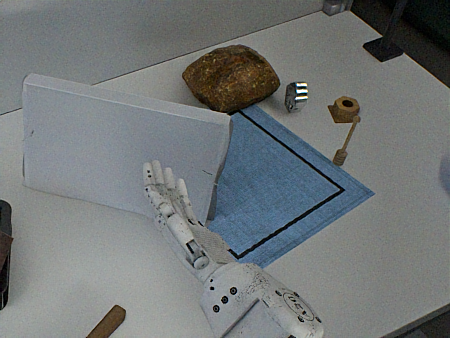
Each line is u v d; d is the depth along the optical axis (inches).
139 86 63.94
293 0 68.35
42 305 49.96
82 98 48.69
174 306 50.02
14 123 60.92
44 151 53.17
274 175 57.53
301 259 52.57
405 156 59.02
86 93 48.58
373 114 62.03
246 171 57.77
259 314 33.39
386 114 62.04
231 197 56.08
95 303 50.10
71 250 52.87
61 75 61.65
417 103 62.93
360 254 52.90
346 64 66.06
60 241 53.36
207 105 61.89
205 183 50.77
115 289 50.83
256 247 53.14
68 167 53.60
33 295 50.45
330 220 54.78
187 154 49.42
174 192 39.77
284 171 57.80
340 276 51.69
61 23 57.96
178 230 34.96
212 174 50.15
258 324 33.31
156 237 53.67
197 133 47.92
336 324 49.26
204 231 37.88
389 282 51.42
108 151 51.33
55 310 49.72
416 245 53.46
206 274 35.90
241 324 34.18
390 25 65.01
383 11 125.98
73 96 48.80
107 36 61.04
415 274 51.86
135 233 53.89
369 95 63.51
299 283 51.29
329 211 55.31
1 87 59.60
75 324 49.06
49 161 53.74
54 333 48.62
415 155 59.10
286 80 64.62
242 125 60.98
